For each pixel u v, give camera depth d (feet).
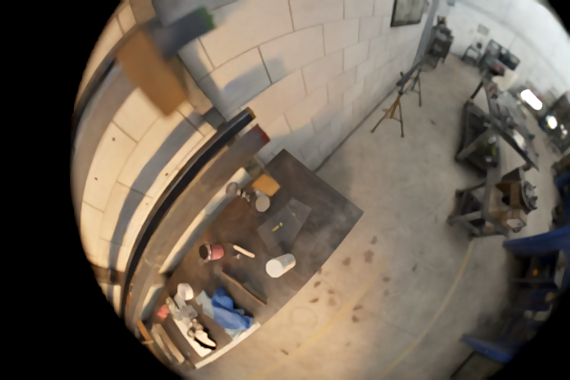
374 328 2.713
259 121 2.228
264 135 1.146
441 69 10.702
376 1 2.272
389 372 1.464
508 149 5.879
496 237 3.600
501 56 8.905
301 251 1.814
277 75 1.971
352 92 4.305
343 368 1.794
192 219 0.840
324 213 2.092
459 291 2.901
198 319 0.943
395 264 3.817
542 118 6.816
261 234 1.877
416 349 1.944
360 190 5.167
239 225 1.975
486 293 2.467
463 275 3.194
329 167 5.670
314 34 1.942
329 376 1.544
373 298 3.297
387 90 7.327
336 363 1.947
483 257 3.339
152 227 0.711
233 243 1.819
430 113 7.219
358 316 2.998
